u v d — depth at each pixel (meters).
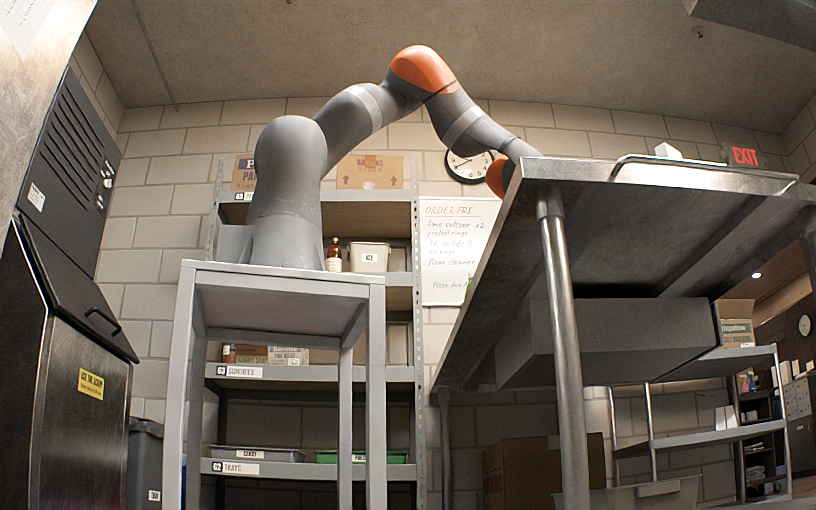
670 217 1.114
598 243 1.233
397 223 2.746
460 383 2.595
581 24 2.682
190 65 2.902
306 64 2.984
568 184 1.002
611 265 1.350
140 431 1.738
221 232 1.128
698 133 3.326
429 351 2.694
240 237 1.132
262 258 1.075
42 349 1.096
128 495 1.659
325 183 3.017
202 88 3.099
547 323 1.455
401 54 1.390
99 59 2.736
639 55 2.864
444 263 2.854
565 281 0.887
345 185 2.496
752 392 4.539
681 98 3.185
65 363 1.203
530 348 1.454
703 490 2.459
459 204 2.988
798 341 6.275
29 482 0.971
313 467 2.010
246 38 2.754
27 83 1.035
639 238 1.209
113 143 1.838
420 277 2.319
